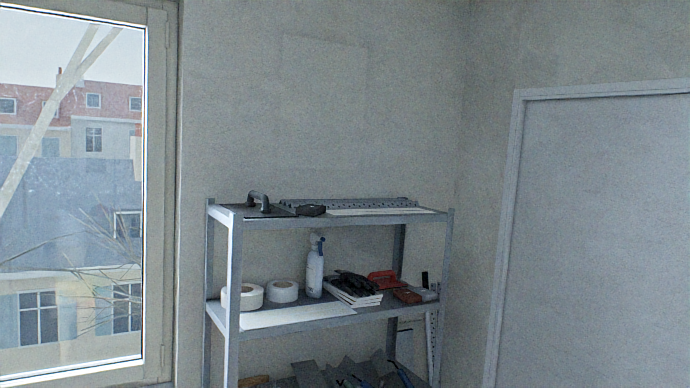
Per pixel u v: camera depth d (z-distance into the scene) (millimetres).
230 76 1623
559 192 1758
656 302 1468
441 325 1822
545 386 1817
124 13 1494
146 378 1691
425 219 1711
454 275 2206
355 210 1697
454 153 2172
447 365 2253
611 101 1585
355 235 1968
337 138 1862
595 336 1641
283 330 1489
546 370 1813
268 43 1672
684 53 1370
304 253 1862
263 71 1677
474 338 2099
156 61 1560
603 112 1610
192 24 1539
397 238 2058
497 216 1979
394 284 1943
